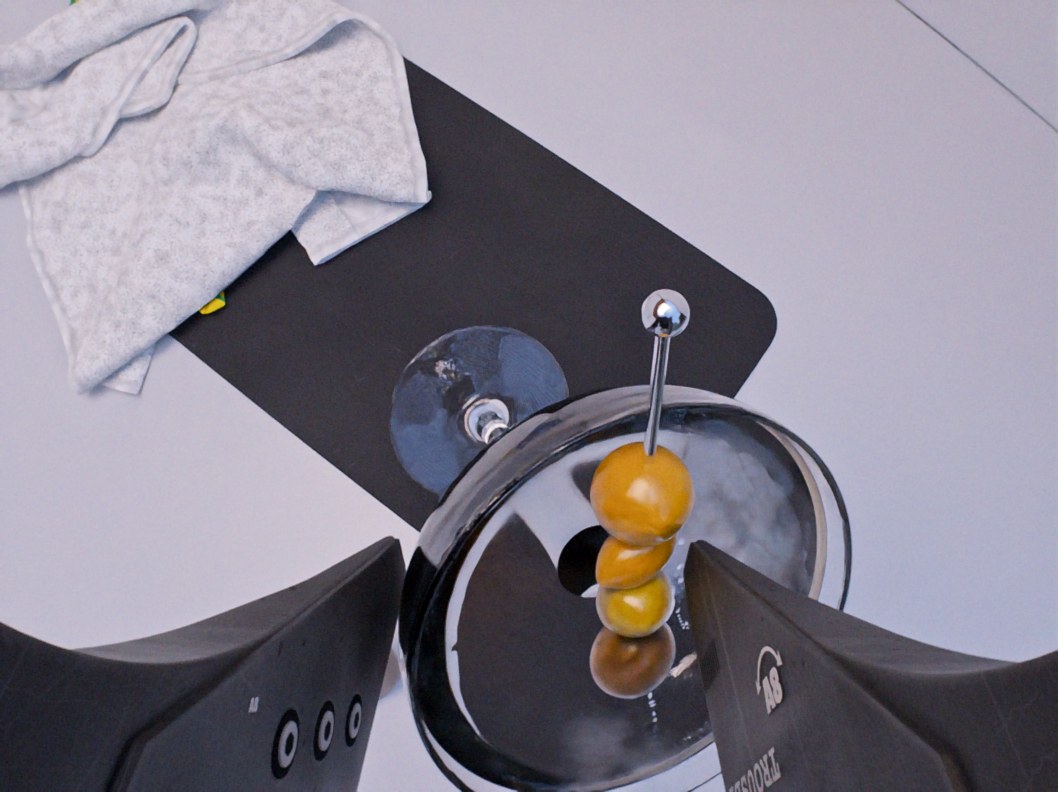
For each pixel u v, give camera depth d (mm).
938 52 474
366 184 423
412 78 469
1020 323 435
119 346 413
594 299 437
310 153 414
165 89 433
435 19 481
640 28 478
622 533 129
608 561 140
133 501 419
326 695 99
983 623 400
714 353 430
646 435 124
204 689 66
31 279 447
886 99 467
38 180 457
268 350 433
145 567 411
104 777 50
